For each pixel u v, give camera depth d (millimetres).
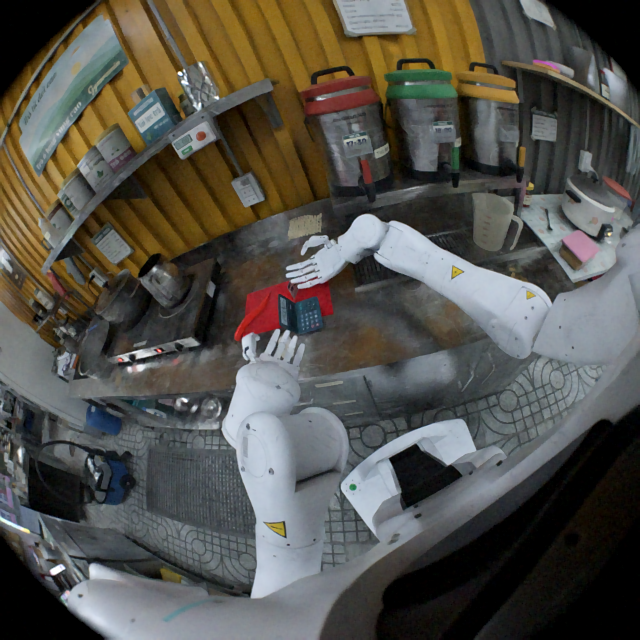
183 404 1419
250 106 573
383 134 489
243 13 267
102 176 468
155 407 1499
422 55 411
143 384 721
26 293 958
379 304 624
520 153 389
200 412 1373
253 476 188
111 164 434
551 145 559
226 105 382
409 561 65
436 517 94
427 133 453
